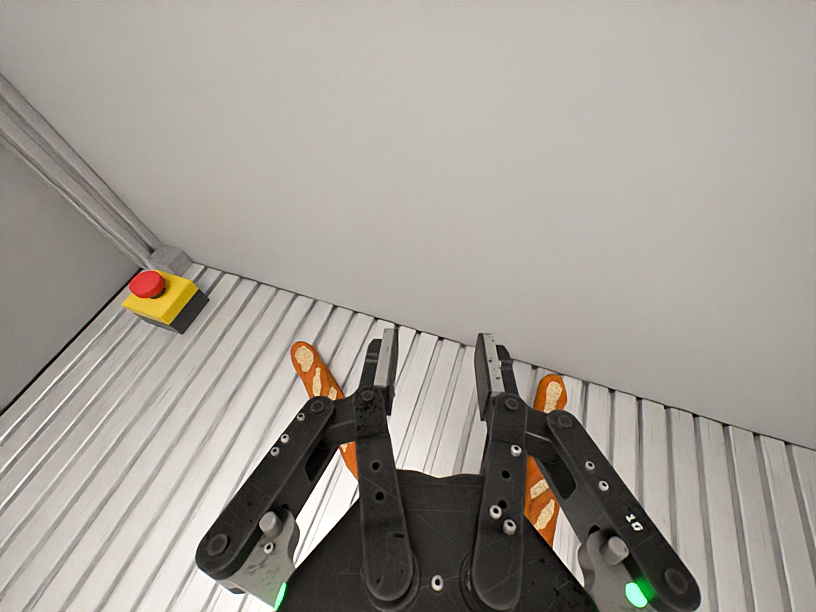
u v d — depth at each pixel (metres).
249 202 0.381
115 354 0.489
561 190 0.243
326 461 0.131
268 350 0.491
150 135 0.342
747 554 0.365
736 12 0.147
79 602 0.347
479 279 0.358
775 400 0.361
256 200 0.373
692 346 0.334
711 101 0.175
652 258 0.265
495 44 0.185
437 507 0.101
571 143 0.214
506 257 0.317
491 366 0.145
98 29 0.261
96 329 0.511
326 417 0.123
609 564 0.096
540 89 0.195
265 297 0.539
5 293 0.418
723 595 0.346
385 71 0.215
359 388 0.134
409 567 0.083
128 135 0.354
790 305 0.259
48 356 0.480
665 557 0.091
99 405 0.451
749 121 0.176
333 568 0.089
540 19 0.170
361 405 0.128
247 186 0.358
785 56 0.153
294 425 0.121
